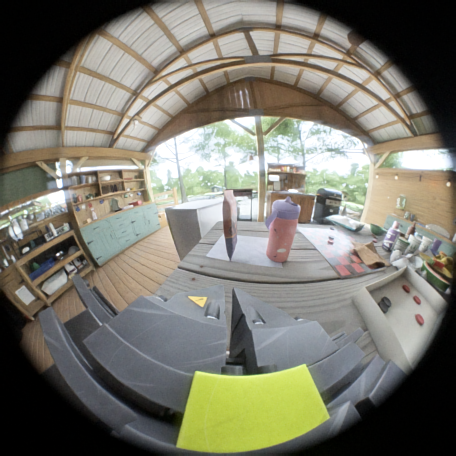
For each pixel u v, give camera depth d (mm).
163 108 1075
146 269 1108
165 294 166
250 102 1064
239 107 1181
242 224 542
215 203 701
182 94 900
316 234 348
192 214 580
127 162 1697
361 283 83
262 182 1758
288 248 219
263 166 1577
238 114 1254
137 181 2014
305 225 465
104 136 707
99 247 942
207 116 1410
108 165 1194
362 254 139
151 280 939
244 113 1216
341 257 184
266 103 992
